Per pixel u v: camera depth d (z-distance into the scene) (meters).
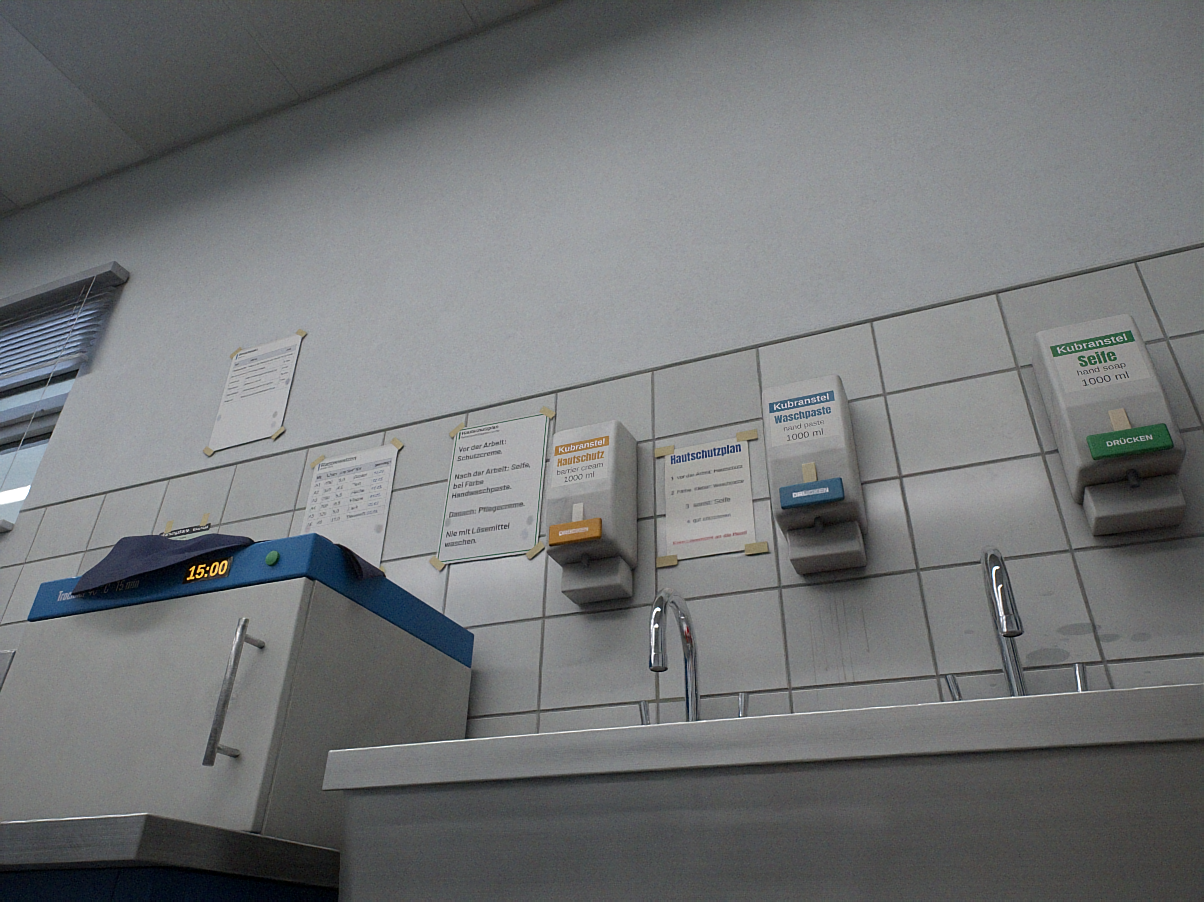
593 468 1.417
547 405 1.684
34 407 2.554
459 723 1.352
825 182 1.693
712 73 1.997
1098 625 1.124
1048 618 1.151
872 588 1.261
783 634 1.279
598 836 0.805
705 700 1.274
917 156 1.635
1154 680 1.071
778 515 1.260
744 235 1.707
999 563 1.013
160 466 2.066
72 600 1.237
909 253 1.532
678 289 1.703
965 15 1.772
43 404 2.543
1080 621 1.134
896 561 1.267
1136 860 0.648
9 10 2.478
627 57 2.158
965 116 1.638
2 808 1.092
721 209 1.767
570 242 1.897
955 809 0.705
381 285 2.085
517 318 1.841
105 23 2.503
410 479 1.727
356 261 2.174
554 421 1.659
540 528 1.544
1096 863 0.656
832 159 1.716
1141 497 1.122
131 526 1.994
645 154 1.946
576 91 2.171
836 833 0.731
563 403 1.670
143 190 2.835
